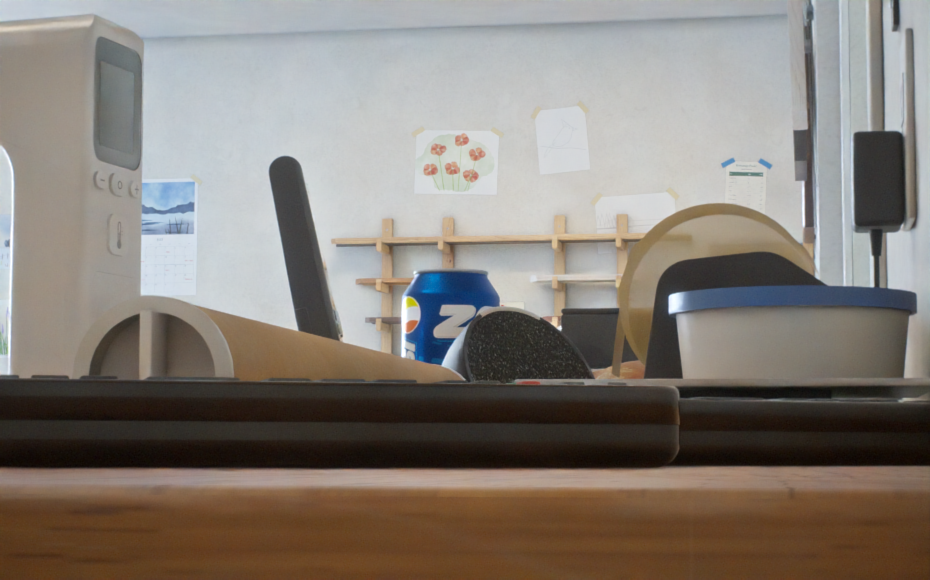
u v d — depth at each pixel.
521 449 0.432
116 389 0.411
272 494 0.173
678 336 0.943
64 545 0.175
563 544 0.167
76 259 0.657
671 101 6.712
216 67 7.013
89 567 0.174
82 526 0.175
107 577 0.174
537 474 0.292
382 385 0.426
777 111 6.645
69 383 0.409
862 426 0.563
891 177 1.141
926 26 1.015
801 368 0.881
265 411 0.419
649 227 6.684
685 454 0.543
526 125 6.793
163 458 0.414
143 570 0.174
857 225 1.144
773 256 1.016
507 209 6.777
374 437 0.424
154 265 6.983
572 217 6.735
